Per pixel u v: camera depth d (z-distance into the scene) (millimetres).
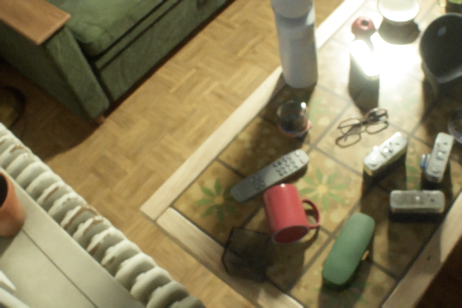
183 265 1871
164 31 2258
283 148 1267
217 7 2443
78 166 2191
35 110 2416
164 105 2286
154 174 2102
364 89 1315
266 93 1364
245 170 1252
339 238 1072
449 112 1240
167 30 2270
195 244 1170
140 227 1983
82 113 2133
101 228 1203
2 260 1008
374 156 1125
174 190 1255
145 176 2104
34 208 1062
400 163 1170
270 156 1261
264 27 2439
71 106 2134
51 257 993
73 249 995
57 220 1225
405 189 1153
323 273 1039
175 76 2367
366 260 1082
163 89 2337
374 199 1154
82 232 1167
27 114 2412
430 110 1252
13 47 2143
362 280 1061
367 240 1059
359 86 1327
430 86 1290
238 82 2283
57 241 1010
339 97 1319
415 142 1212
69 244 1002
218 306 1767
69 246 1000
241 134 1310
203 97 2272
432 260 1054
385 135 1237
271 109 1335
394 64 1347
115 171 2143
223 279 1125
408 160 1190
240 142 1297
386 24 1428
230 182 1242
